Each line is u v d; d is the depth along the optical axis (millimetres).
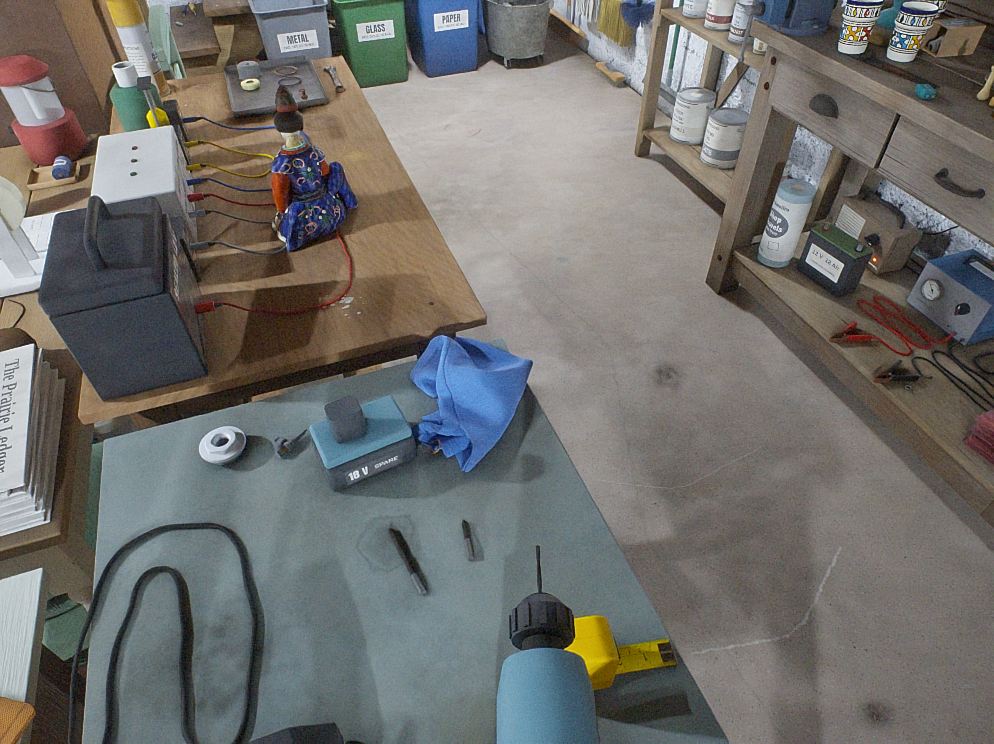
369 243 1152
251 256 1129
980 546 1674
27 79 1415
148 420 970
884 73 1553
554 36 4352
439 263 1108
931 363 1855
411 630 664
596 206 2849
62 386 1020
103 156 1150
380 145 1415
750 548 1679
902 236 2047
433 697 619
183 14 4181
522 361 917
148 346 858
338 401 754
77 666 645
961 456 1627
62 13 1537
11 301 1180
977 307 1821
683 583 1614
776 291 2112
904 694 1426
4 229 1127
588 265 2546
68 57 1566
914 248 2102
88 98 1637
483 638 657
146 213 892
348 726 602
